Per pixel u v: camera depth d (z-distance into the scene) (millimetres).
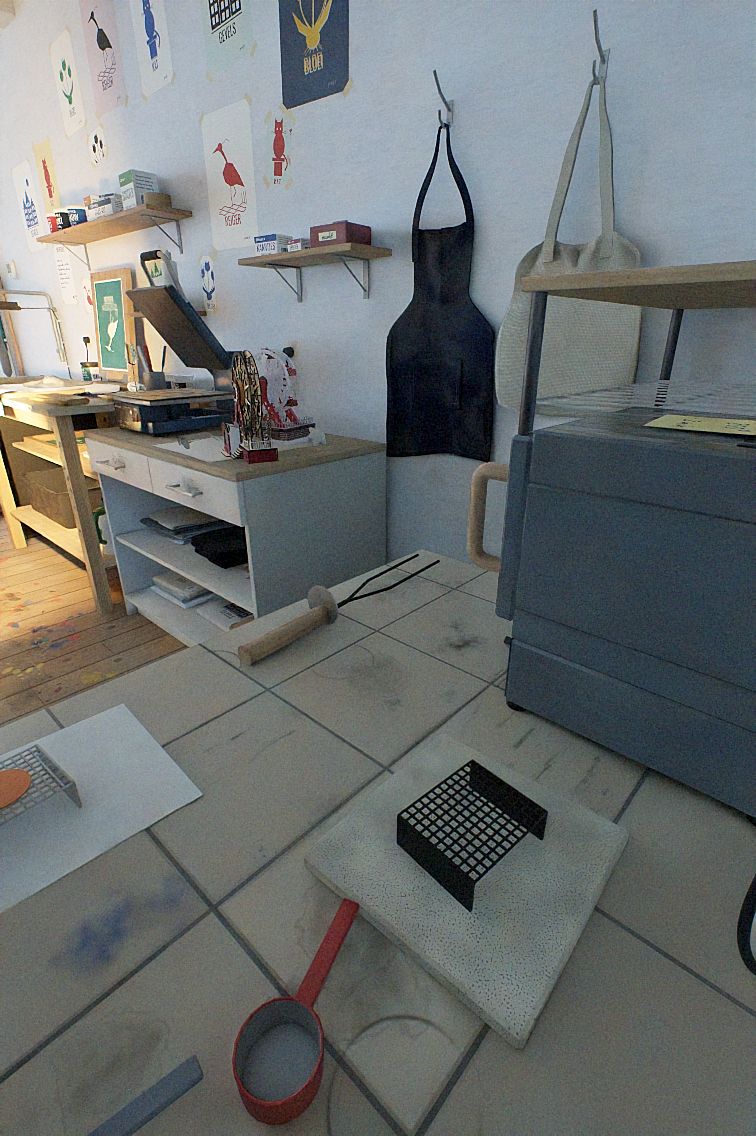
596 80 1108
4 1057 249
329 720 468
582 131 1177
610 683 399
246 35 1713
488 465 437
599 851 336
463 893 300
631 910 314
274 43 1652
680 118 1059
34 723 463
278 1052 250
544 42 1175
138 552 2279
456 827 324
